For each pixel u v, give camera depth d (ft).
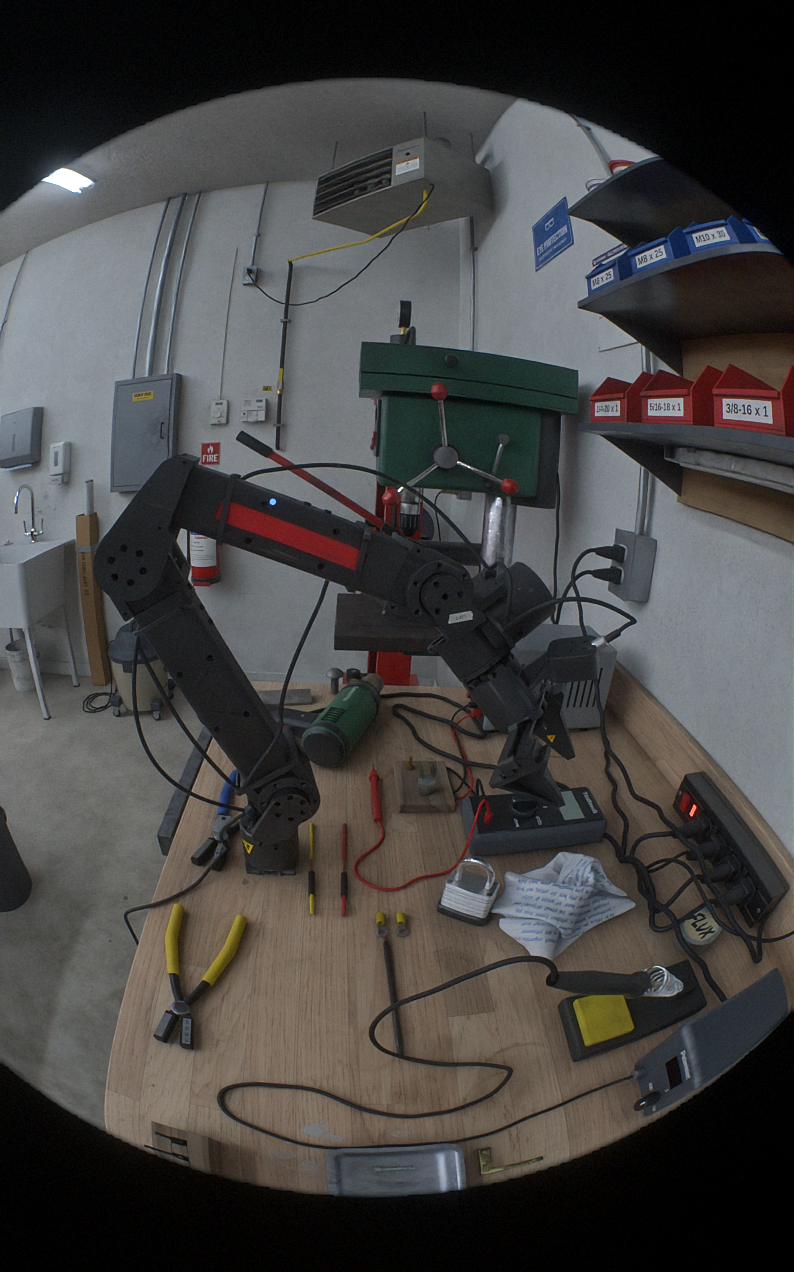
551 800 1.575
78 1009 2.944
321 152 4.959
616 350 2.729
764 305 0.918
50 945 3.608
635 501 2.791
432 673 9.749
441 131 3.930
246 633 9.357
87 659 9.428
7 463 7.576
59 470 7.794
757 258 0.575
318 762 2.340
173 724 8.175
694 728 2.161
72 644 9.304
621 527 2.998
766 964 0.965
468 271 6.541
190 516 1.240
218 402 7.823
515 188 3.707
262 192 6.264
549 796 1.570
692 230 0.803
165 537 1.191
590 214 1.588
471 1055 0.990
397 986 1.262
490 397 3.145
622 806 2.084
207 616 1.457
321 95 2.540
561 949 1.360
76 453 7.998
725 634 1.949
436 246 6.924
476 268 6.043
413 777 2.247
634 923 1.417
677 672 2.364
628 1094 0.667
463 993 1.227
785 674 1.496
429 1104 0.817
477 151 4.541
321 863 1.781
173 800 2.041
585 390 3.321
